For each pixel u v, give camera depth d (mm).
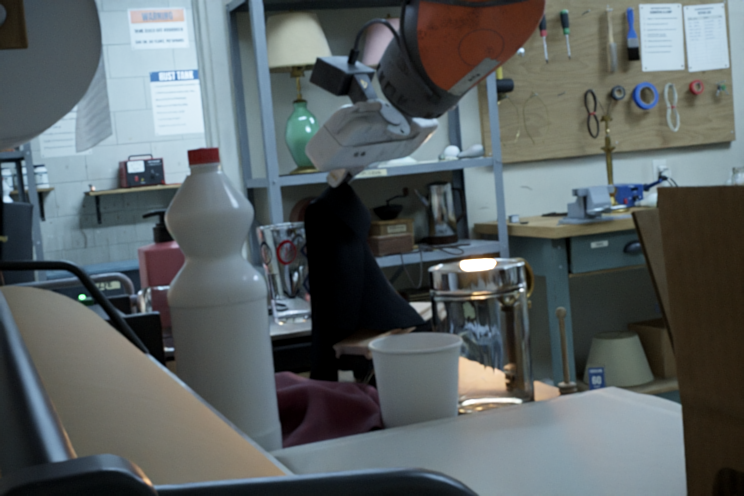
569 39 4335
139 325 992
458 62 1121
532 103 4289
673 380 4147
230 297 963
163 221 1612
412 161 3882
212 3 3809
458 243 4048
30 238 4861
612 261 3801
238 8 3845
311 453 944
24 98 1110
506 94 4243
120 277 2256
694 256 458
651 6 4471
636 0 4443
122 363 437
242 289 970
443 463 877
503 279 1105
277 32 3648
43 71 1116
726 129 4647
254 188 3917
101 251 6469
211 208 961
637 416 970
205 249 974
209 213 960
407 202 4144
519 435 941
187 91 6606
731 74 4641
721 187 436
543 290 4388
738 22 4677
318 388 1132
